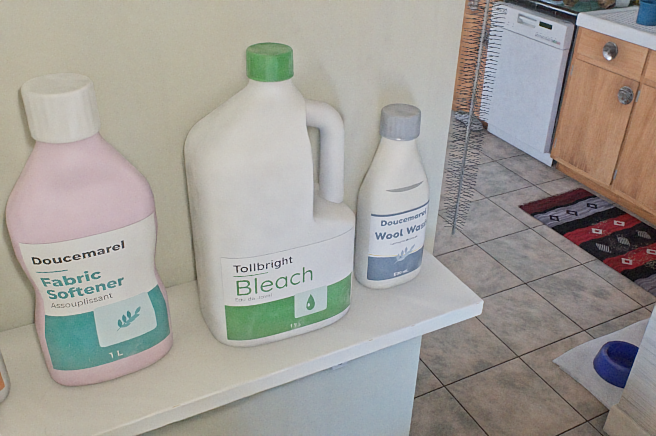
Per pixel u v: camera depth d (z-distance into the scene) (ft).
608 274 9.512
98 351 1.784
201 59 1.923
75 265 1.628
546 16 11.451
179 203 2.123
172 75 1.905
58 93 1.442
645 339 6.268
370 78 2.237
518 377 7.656
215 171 1.670
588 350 8.027
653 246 10.166
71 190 1.554
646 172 10.372
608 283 9.318
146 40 1.821
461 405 7.268
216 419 2.701
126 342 1.815
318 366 1.987
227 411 2.708
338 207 1.975
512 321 8.539
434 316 2.149
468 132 2.452
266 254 1.821
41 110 1.452
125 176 1.627
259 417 2.822
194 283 2.274
